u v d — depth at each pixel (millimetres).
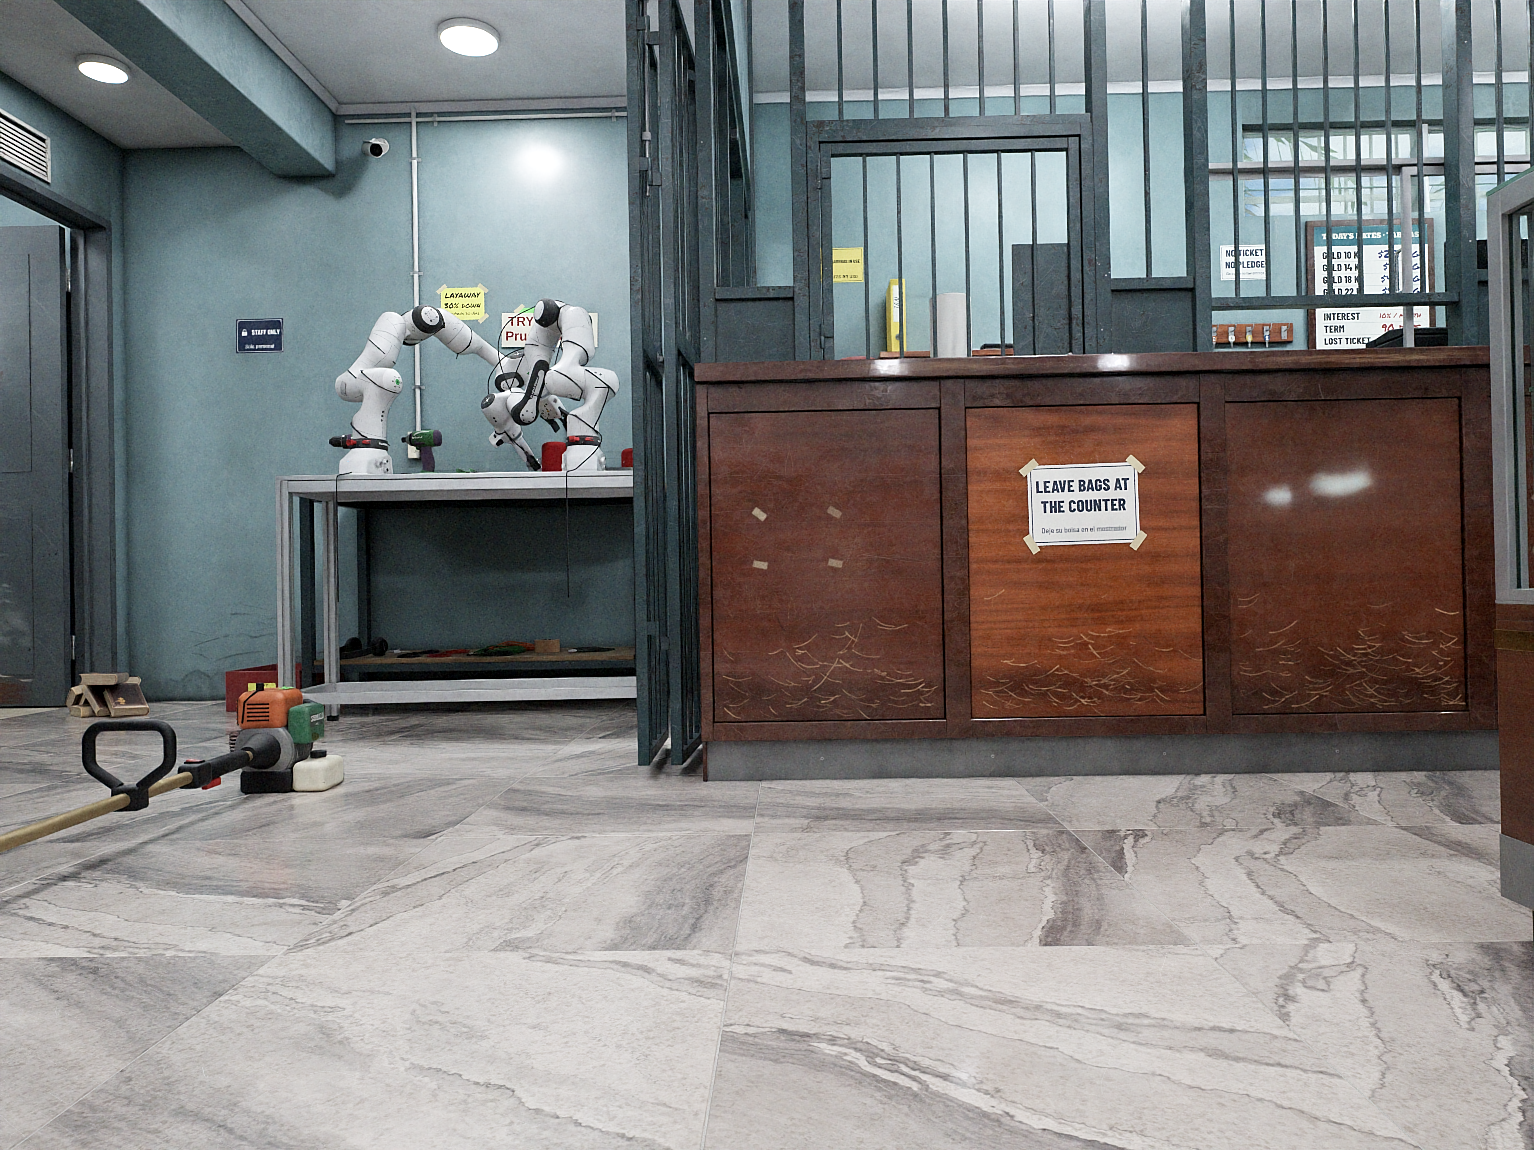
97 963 1303
